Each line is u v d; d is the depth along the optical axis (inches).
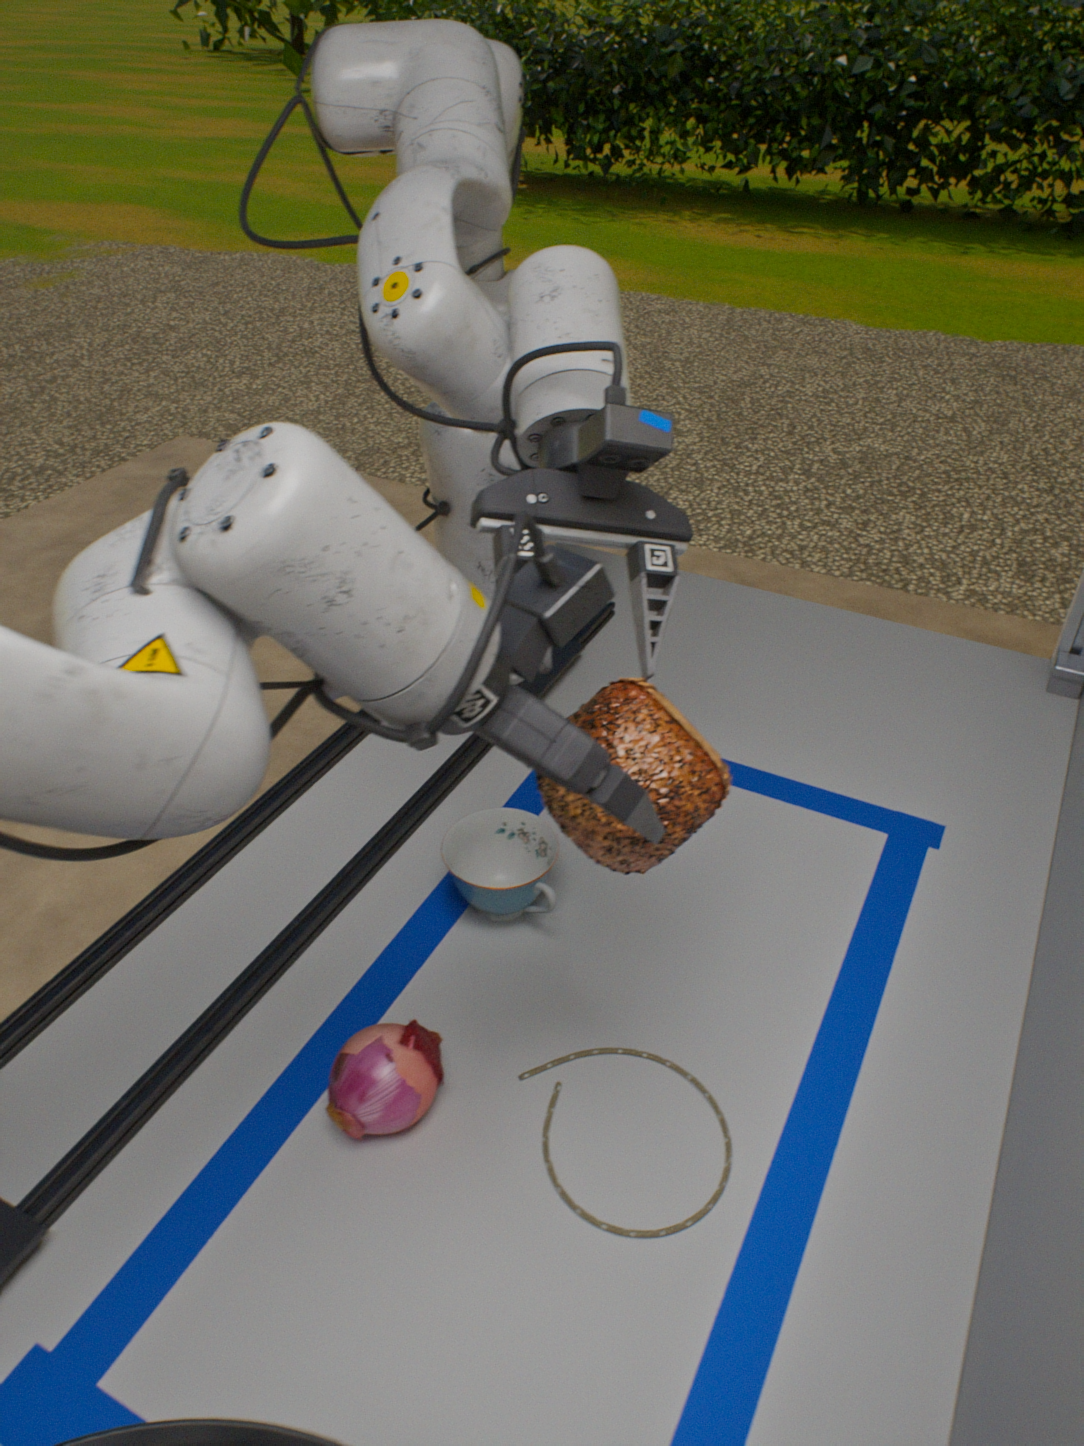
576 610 19.75
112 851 17.21
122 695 13.39
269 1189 27.84
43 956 70.37
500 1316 25.28
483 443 39.11
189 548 15.03
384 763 42.68
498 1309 25.41
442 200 25.90
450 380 26.77
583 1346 24.75
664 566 25.06
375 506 15.96
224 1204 27.48
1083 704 44.91
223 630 15.78
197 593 16.04
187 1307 25.38
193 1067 30.62
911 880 37.48
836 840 39.17
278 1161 28.49
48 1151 28.67
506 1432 23.29
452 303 25.28
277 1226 27.03
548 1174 28.26
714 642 50.55
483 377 27.07
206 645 15.09
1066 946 28.95
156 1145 28.84
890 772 42.51
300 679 97.78
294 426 15.44
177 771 14.21
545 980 33.65
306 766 41.42
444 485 40.14
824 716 45.64
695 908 36.28
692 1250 26.62
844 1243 26.80
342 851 38.44
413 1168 28.36
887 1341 24.90
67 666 12.95
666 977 33.79
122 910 73.83
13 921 72.90
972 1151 28.92
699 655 49.58
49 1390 23.87
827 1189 27.98
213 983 33.43
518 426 25.54
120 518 125.56
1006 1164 27.43
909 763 43.00
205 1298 25.56
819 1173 28.34
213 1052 31.31
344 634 16.06
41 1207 26.56
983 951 34.81
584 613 19.92
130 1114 28.72
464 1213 27.35
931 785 41.86
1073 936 28.30
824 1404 23.80
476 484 40.04
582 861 38.13
